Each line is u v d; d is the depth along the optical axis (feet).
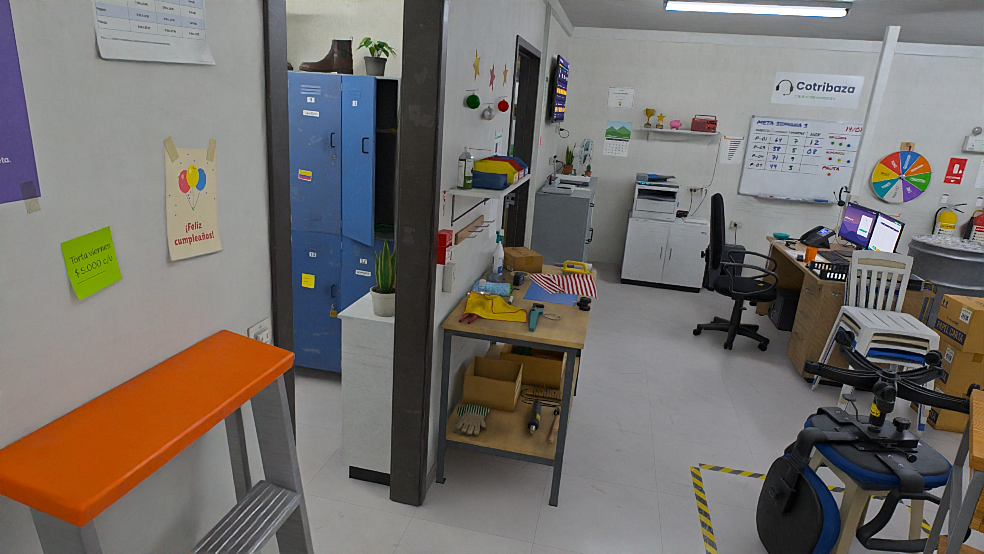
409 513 8.312
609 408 11.670
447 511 8.408
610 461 9.898
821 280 12.803
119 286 2.702
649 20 17.591
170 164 2.913
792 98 19.228
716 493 9.247
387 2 11.037
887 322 11.612
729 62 19.366
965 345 11.179
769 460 10.258
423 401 8.012
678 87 19.900
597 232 21.772
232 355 3.210
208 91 3.115
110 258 2.628
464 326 8.174
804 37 18.642
